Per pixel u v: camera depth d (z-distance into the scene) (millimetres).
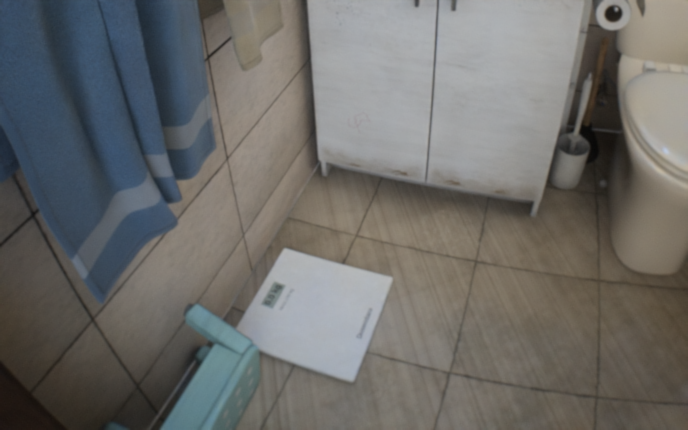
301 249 1273
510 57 1132
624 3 1003
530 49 1106
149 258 808
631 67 1259
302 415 845
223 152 1026
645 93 1078
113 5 540
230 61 1021
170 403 861
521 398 831
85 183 529
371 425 817
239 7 789
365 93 1325
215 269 1029
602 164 1462
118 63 576
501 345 959
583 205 1318
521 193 1268
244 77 1082
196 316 850
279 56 1236
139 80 587
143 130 618
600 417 752
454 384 887
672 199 899
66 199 508
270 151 1242
